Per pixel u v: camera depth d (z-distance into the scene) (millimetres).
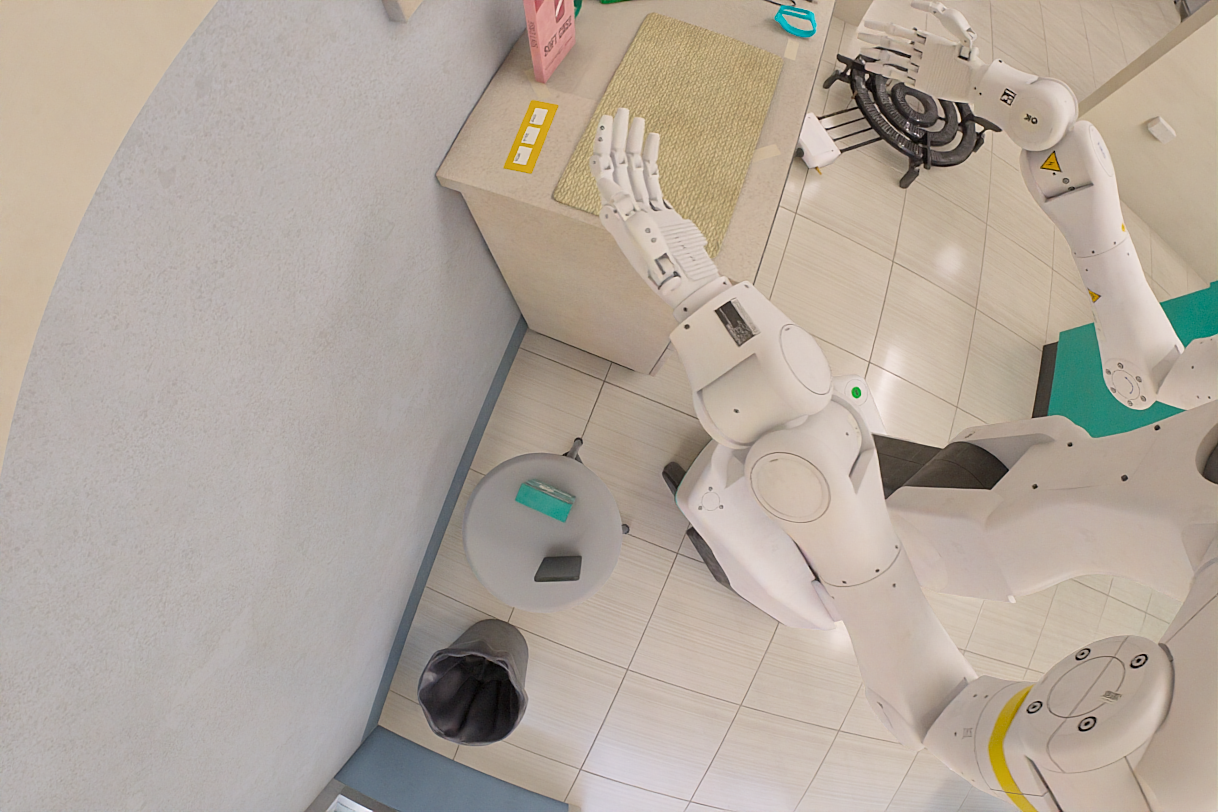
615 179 368
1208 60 720
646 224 309
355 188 442
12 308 161
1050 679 194
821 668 1354
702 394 381
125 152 197
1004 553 377
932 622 350
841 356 1443
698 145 573
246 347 381
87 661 259
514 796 1264
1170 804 95
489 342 1135
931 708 339
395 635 1233
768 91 582
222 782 498
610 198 319
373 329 600
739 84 583
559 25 525
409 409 820
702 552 1292
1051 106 338
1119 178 1423
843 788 1309
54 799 211
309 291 442
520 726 1345
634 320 916
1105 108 1199
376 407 693
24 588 198
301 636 668
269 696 602
